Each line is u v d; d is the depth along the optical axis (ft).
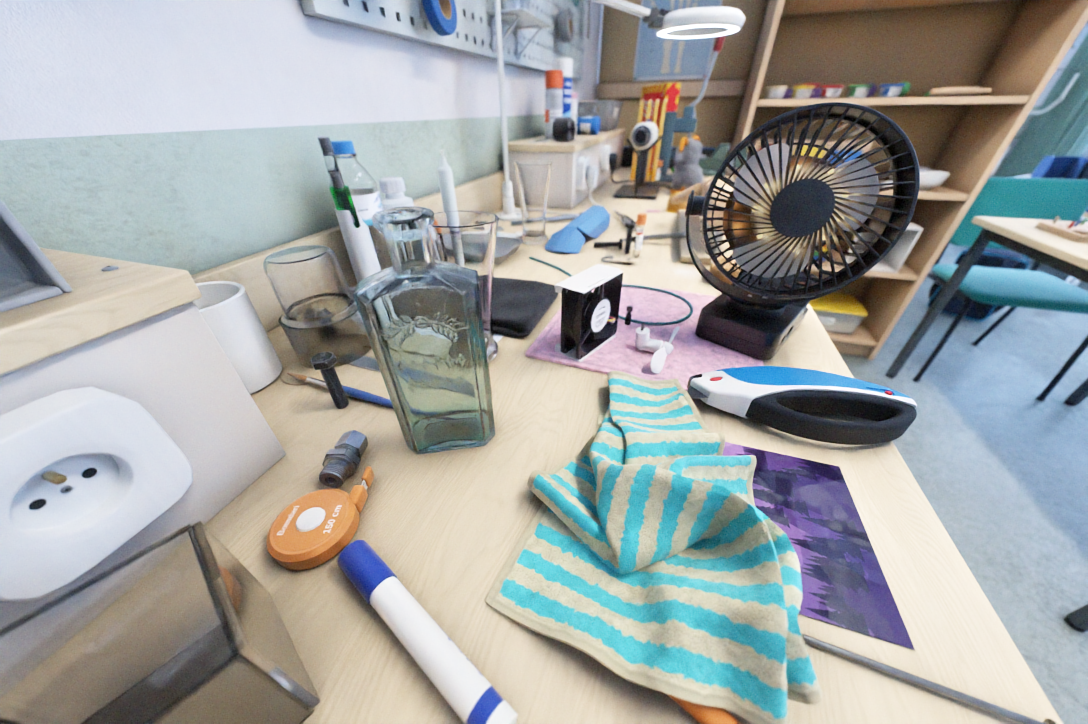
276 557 0.724
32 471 0.527
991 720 0.556
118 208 1.113
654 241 2.562
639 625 0.626
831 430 0.962
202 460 0.801
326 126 1.708
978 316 7.219
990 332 6.364
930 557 0.757
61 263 0.737
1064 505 3.956
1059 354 6.339
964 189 4.864
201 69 1.242
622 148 5.591
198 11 1.208
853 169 1.065
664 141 4.477
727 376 1.117
